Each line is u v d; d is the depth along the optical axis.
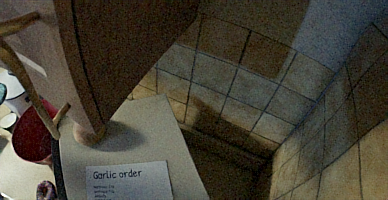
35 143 0.681
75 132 0.452
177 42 0.525
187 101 0.686
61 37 0.134
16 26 0.109
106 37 0.195
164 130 0.539
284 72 0.460
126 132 0.520
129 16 0.216
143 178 0.454
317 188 0.301
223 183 0.754
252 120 0.624
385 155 0.170
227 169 0.790
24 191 0.575
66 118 0.513
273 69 0.468
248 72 0.507
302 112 0.519
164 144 0.515
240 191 0.740
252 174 0.787
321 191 0.280
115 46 0.218
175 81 0.636
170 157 0.497
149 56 0.314
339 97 0.348
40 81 0.228
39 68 0.212
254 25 0.409
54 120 0.203
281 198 0.440
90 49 0.179
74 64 0.166
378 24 0.250
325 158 0.322
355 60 0.302
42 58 0.174
